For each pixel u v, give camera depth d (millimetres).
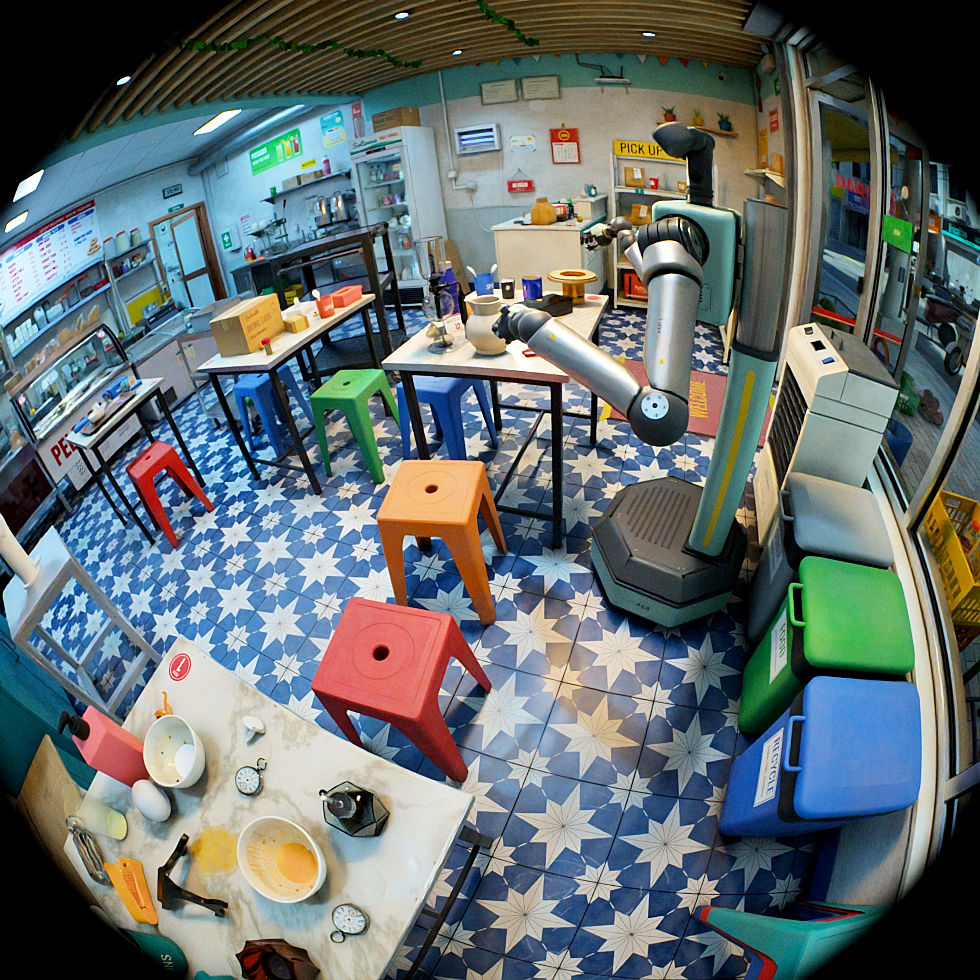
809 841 701
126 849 308
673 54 1802
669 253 623
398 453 2254
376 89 2852
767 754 740
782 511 1010
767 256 660
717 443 1022
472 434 2309
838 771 486
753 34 954
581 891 783
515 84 2569
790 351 1263
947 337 3501
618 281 3708
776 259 652
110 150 1697
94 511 2278
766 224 615
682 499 1450
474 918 746
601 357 688
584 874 823
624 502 1471
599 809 968
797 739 610
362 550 1781
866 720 536
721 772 971
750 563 1514
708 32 1166
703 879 731
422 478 1361
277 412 2619
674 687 1215
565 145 2920
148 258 3697
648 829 893
